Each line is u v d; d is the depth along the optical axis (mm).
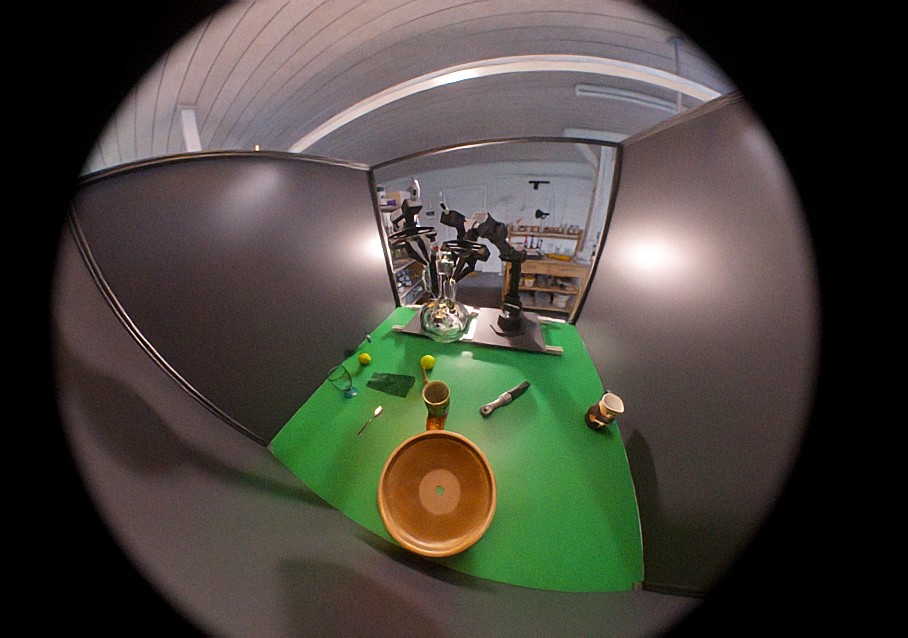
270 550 91
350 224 790
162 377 195
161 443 87
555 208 2927
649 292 392
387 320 1206
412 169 3034
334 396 700
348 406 656
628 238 480
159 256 192
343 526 269
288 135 1001
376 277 1059
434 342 954
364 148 1748
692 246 225
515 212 3261
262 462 329
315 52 337
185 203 214
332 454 495
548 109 991
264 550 86
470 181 3175
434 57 532
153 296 194
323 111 860
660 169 263
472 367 777
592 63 117
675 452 213
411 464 427
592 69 131
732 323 138
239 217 358
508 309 887
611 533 223
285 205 482
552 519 299
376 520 342
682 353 261
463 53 498
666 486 197
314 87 585
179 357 262
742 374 108
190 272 271
